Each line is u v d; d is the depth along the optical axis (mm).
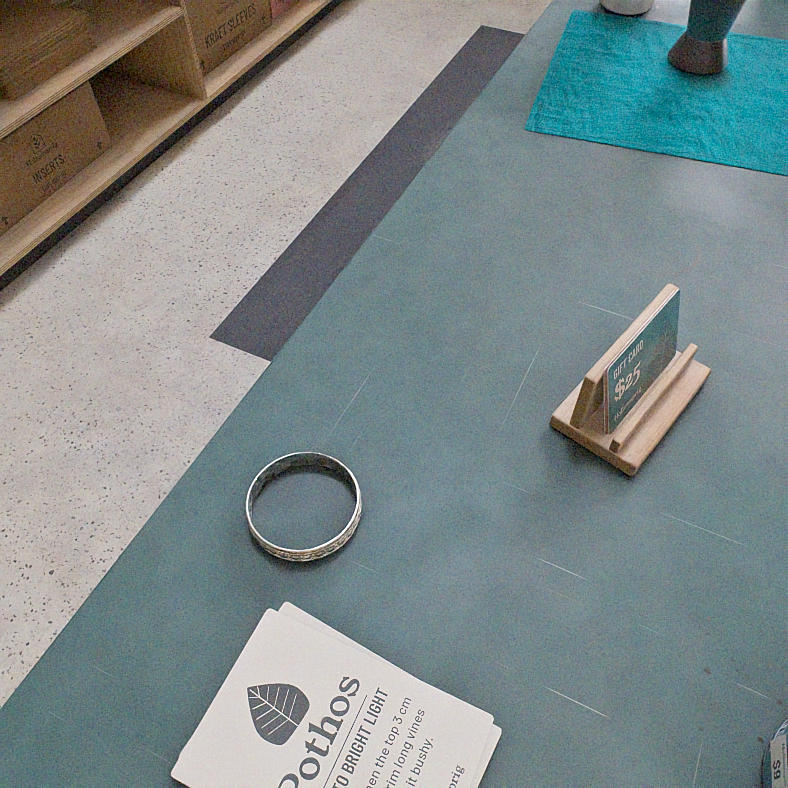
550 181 592
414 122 2254
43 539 1369
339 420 441
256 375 1620
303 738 321
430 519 399
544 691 342
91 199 1882
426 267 528
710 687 343
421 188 587
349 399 451
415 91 2378
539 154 616
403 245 543
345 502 406
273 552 378
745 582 375
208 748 319
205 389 1596
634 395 427
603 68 705
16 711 337
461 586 375
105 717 335
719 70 692
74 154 1891
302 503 405
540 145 625
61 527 1385
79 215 1940
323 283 1800
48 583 1314
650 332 411
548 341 482
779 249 539
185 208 1996
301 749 318
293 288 1789
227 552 387
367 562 383
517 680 345
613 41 738
